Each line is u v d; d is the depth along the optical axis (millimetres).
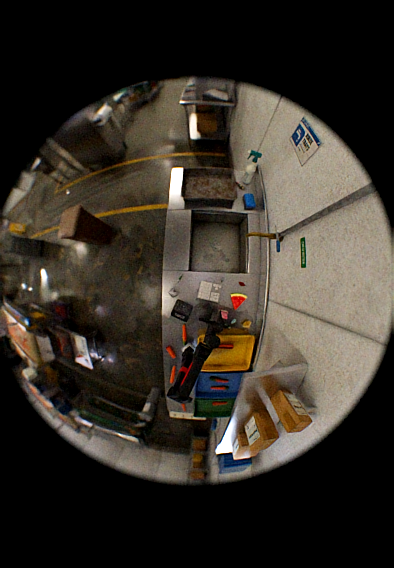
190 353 702
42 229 1855
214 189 775
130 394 1835
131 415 1725
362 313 148
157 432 1868
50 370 1805
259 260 781
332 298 258
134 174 1683
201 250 998
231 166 1475
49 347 1201
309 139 196
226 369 764
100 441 1402
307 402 231
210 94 686
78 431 1075
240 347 803
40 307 1926
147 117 1614
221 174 765
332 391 162
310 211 330
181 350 829
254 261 783
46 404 1115
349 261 197
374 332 103
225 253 989
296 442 161
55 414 830
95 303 1790
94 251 1762
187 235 801
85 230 1182
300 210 385
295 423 158
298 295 428
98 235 1437
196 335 820
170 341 831
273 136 396
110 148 1272
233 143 1199
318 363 258
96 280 1774
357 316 162
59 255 1821
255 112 441
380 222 85
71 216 998
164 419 1826
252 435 229
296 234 435
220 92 672
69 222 1001
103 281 1766
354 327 165
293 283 467
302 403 250
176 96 1529
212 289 795
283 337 493
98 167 1717
